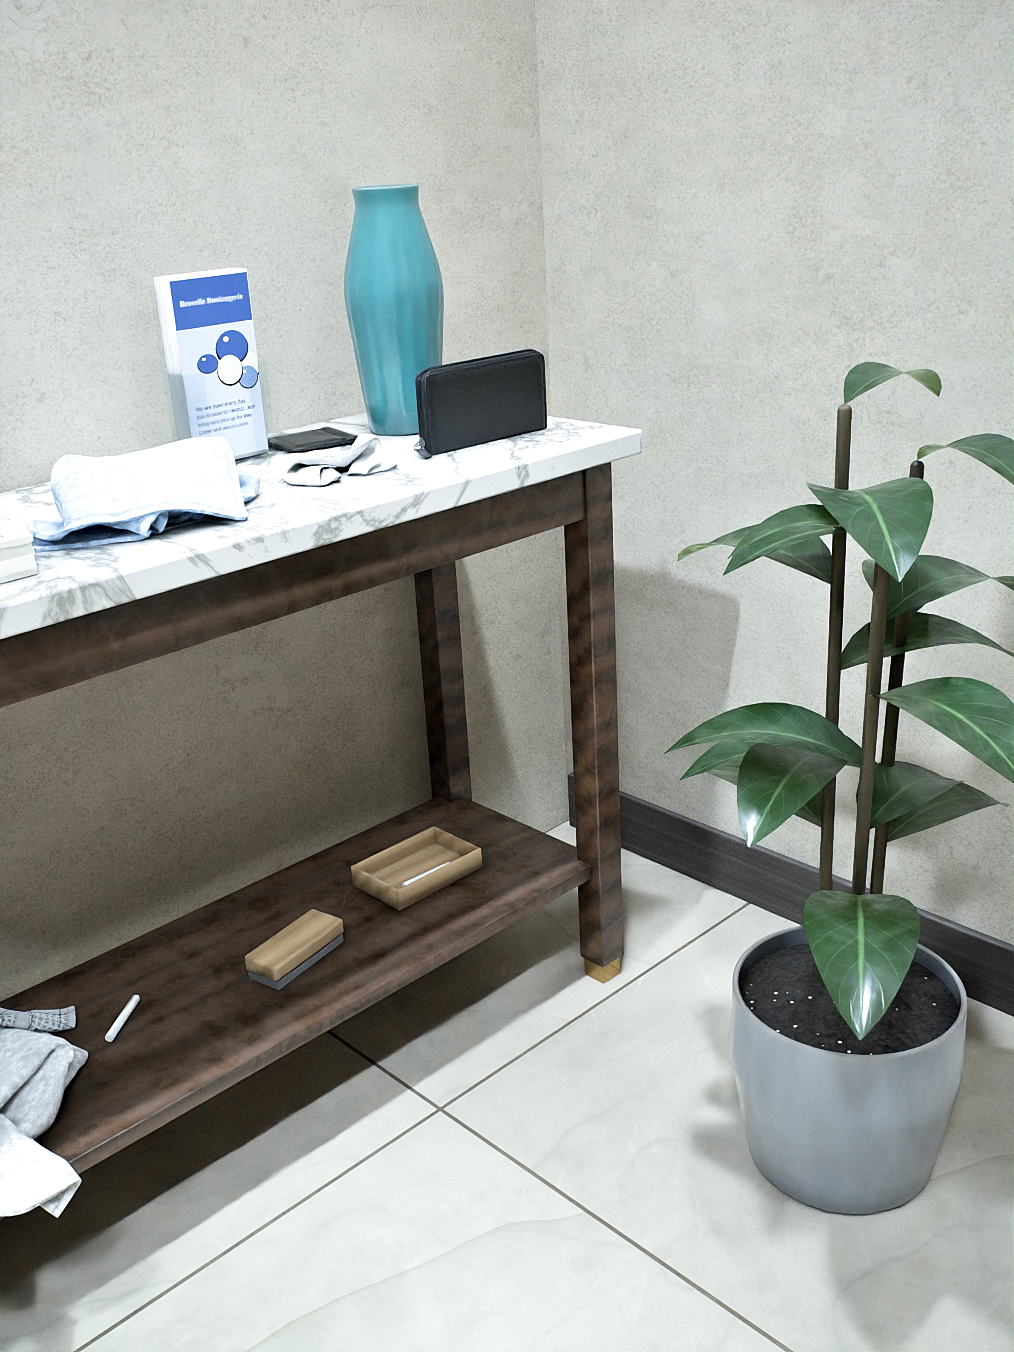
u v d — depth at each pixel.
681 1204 1.492
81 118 1.462
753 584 1.888
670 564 1.990
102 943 1.732
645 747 2.146
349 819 1.982
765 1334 1.327
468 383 1.549
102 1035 1.525
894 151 1.548
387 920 1.719
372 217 1.565
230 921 1.736
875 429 1.674
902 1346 1.305
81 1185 1.570
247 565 1.267
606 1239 1.451
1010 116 1.442
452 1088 1.696
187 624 1.271
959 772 1.733
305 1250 1.459
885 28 1.513
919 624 1.401
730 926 2.004
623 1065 1.720
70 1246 1.483
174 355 1.489
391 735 2.001
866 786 1.296
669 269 1.831
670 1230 1.458
